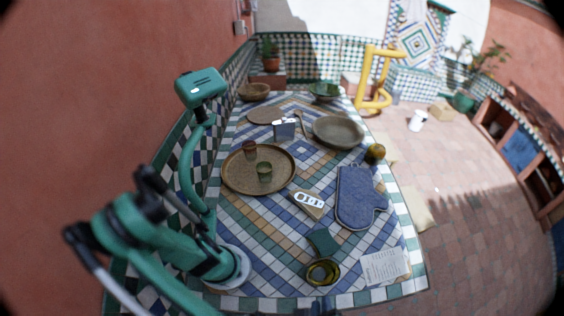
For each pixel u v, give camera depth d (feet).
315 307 0.832
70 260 0.473
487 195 4.111
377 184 2.104
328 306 0.790
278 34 7.051
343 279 1.363
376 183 2.111
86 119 0.710
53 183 0.492
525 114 4.003
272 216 1.869
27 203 0.316
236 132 2.895
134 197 0.508
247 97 3.419
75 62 0.528
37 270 0.238
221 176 2.183
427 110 8.088
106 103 0.851
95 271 0.290
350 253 1.537
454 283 2.490
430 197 4.429
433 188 4.642
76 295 0.391
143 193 0.483
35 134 0.382
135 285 0.879
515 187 4.028
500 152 5.414
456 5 4.248
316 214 1.777
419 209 2.789
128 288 0.800
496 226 3.206
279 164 2.373
